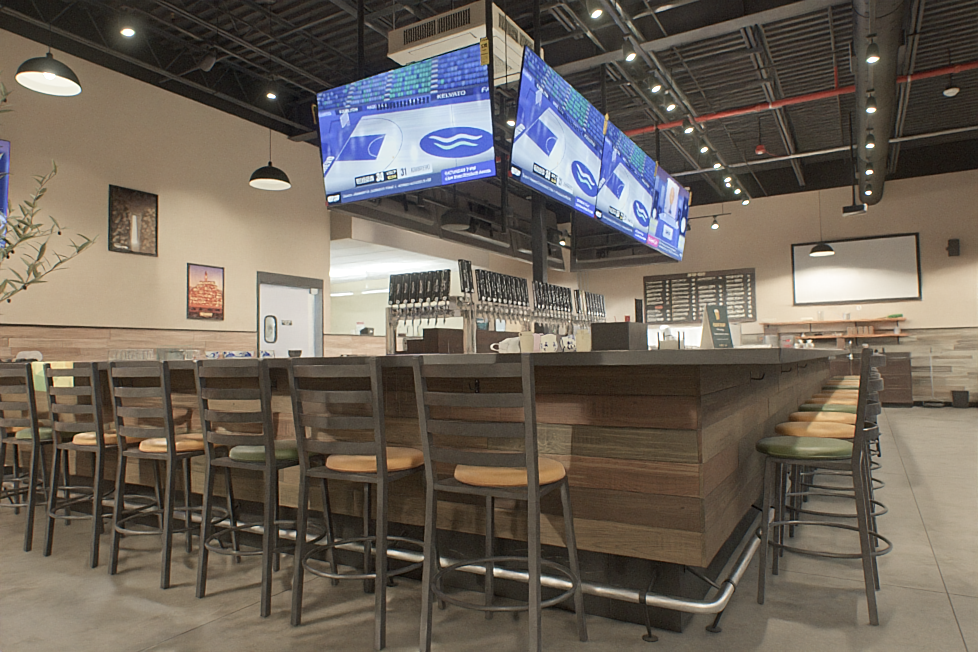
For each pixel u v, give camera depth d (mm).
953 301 11691
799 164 12917
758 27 7423
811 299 12834
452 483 2252
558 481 2270
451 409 2808
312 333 9625
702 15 6378
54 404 3448
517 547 2764
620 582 2528
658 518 2333
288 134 9252
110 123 7042
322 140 5392
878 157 9350
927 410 11040
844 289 12546
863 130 8283
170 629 2515
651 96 9385
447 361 2463
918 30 6624
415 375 2248
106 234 6957
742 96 9442
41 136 6439
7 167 5984
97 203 6888
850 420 3795
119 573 3197
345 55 7947
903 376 11540
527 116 4741
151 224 7388
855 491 2488
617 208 6577
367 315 14851
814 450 2598
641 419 2378
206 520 2864
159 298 7453
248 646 2353
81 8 6805
